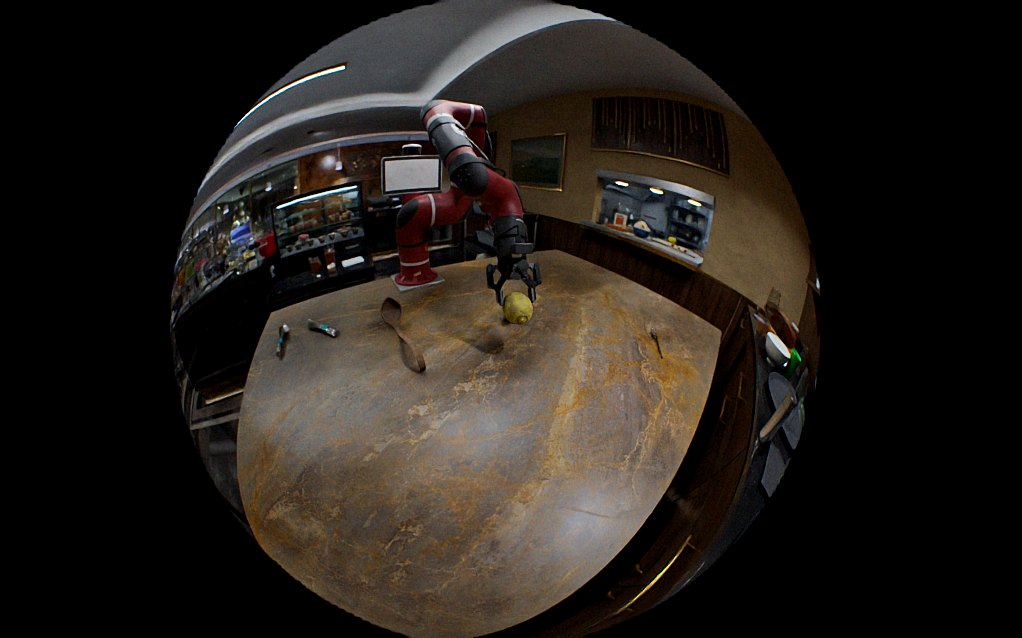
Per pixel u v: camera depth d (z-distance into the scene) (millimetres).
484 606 132
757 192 536
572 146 1752
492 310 834
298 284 1223
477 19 414
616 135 1324
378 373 535
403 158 705
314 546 146
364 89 1301
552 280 1121
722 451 334
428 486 318
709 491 248
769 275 673
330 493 257
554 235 2366
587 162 1705
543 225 2454
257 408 344
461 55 1006
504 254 544
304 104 966
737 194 715
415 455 367
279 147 1509
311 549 136
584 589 213
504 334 713
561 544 233
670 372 575
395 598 116
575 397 509
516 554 222
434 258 3744
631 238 1476
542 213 2423
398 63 954
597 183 1729
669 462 333
